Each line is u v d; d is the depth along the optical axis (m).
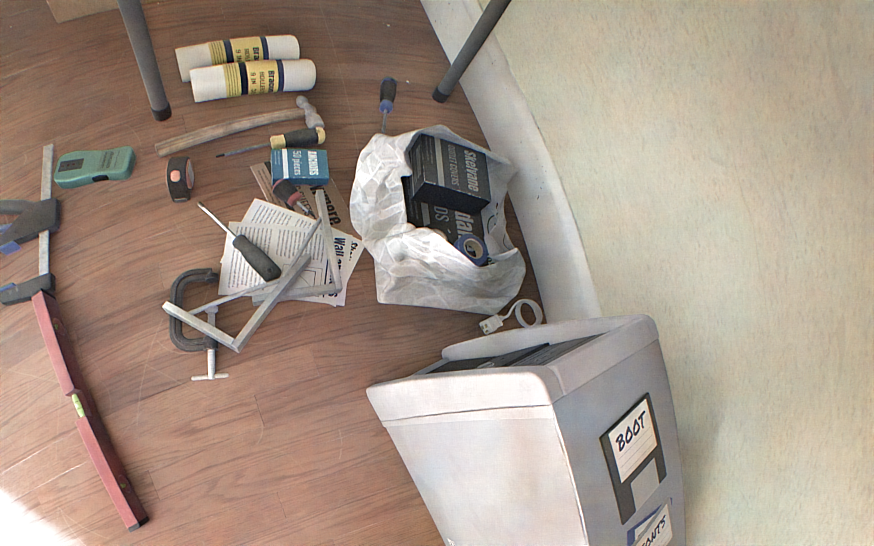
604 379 0.228
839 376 0.165
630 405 0.243
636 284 0.395
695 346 0.353
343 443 0.591
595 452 0.245
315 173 0.399
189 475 0.535
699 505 0.452
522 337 0.382
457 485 0.468
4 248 0.282
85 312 0.398
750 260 0.205
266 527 0.598
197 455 0.530
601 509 0.264
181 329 0.450
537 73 0.256
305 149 0.376
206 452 0.533
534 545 0.365
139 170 0.329
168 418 0.498
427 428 0.443
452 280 0.469
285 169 0.384
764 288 0.208
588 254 0.447
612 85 0.191
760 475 0.322
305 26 0.259
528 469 0.296
